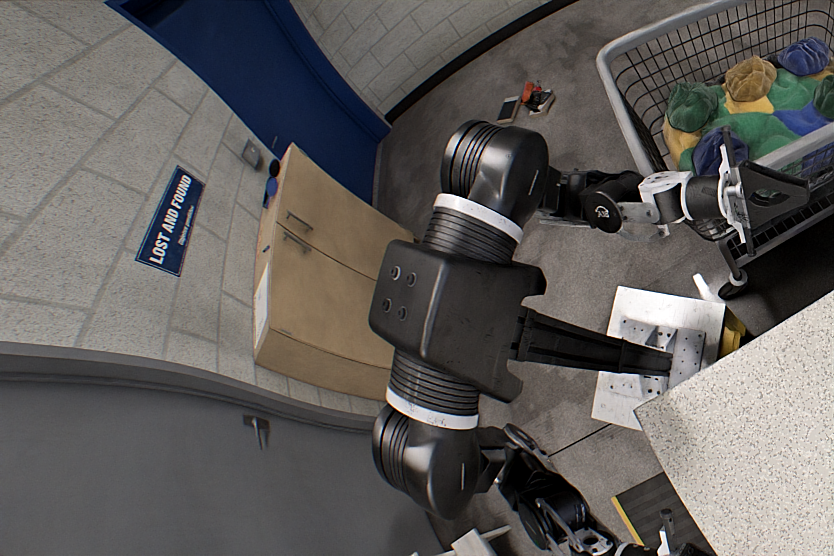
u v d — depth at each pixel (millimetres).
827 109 969
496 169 287
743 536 433
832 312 572
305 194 575
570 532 281
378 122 1535
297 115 697
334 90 1066
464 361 239
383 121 1583
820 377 532
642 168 692
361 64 1214
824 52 1053
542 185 368
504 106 1730
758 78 955
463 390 240
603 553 287
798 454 487
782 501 458
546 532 290
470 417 241
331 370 578
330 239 711
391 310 198
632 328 927
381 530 512
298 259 485
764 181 449
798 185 472
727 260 1126
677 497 1140
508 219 302
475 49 1879
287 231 436
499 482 347
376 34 1193
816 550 431
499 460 304
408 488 158
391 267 212
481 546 747
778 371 532
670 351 889
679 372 895
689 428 489
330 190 754
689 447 478
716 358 926
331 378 588
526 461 355
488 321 274
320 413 477
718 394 512
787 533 439
